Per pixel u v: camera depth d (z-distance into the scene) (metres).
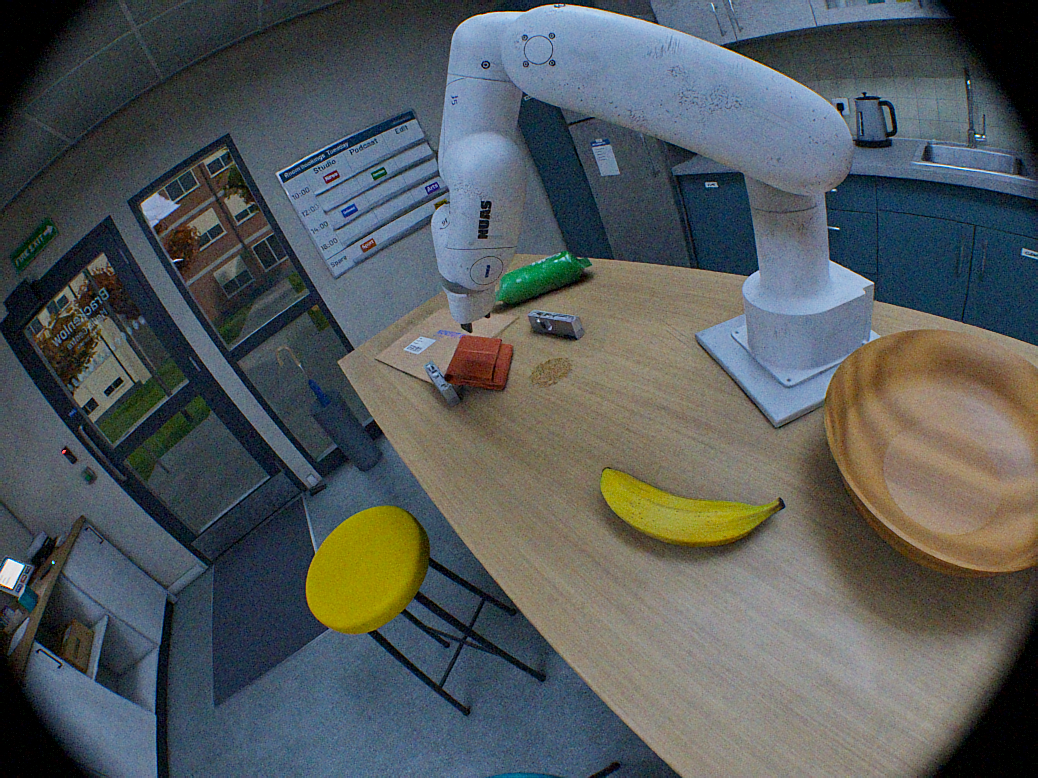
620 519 0.356
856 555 0.226
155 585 1.904
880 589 0.196
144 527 1.902
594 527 0.361
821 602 0.216
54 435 1.461
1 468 1.234
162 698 1.328
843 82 1.201
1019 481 0.160
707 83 0.195
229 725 1.186
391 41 1.900
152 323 1.717
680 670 0.229
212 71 1.449
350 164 2.058
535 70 0.229
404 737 1.042
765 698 0.186
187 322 1.831
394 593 0.721
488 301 0.545
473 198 0.366
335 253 2.183
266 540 2.212
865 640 0.178
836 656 0.182
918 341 0.267
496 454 0.498
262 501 2.339
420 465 0.539
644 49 0.196
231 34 1.338
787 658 0.199
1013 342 0.246
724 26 1.264
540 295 0.833
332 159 1.994
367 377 0.859
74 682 0.849
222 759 1.037
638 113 0.228
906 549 0.171
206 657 1.556
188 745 1.102
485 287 0.449
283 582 1.857
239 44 1.464
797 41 1.235
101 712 0.874
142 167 1.431
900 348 0.278
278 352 2.152
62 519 1.543
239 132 1.669
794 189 0.228
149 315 1.696
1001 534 0.149
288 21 1.548
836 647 0.186
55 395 1.435
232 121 1.625
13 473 1.295
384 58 1.924
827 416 0.258
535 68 0.228
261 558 2.085
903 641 0.160
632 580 0.303
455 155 0.357
